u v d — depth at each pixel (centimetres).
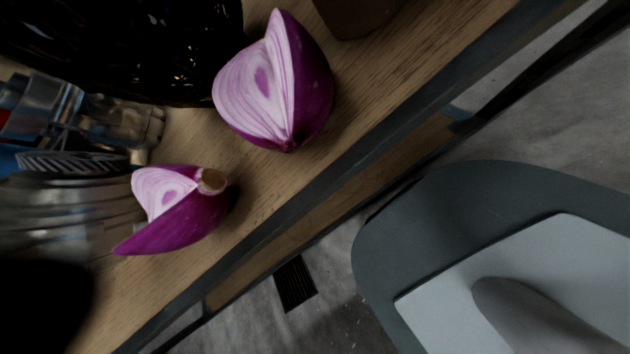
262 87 8.4
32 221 13.6
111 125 23.5
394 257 35.7
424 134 41.1
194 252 15.8
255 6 20.0
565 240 26.2
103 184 15.1
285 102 7.3
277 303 80.2
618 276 24.5
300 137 7.7
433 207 34.1
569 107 49.3
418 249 33.9
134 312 18.1
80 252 14.7
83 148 29.9
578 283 25.3
